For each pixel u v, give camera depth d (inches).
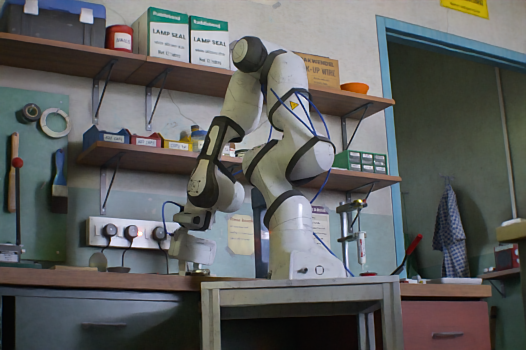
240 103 89.19
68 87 109.98
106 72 110.33
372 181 123.93
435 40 149.55
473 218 185.10
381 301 72.99
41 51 102.26
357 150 133.07
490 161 181.96
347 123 133.34
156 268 110.41
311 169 79.86
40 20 102.13
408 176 206.66
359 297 72.08
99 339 79.76
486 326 106.00
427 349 100.00
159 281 83.35
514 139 176.08
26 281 76.35
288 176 80.50
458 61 193.89
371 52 139.86
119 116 112.90
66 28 103.71
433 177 198.36
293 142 80.29
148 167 111.25
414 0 148.64
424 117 203.20
